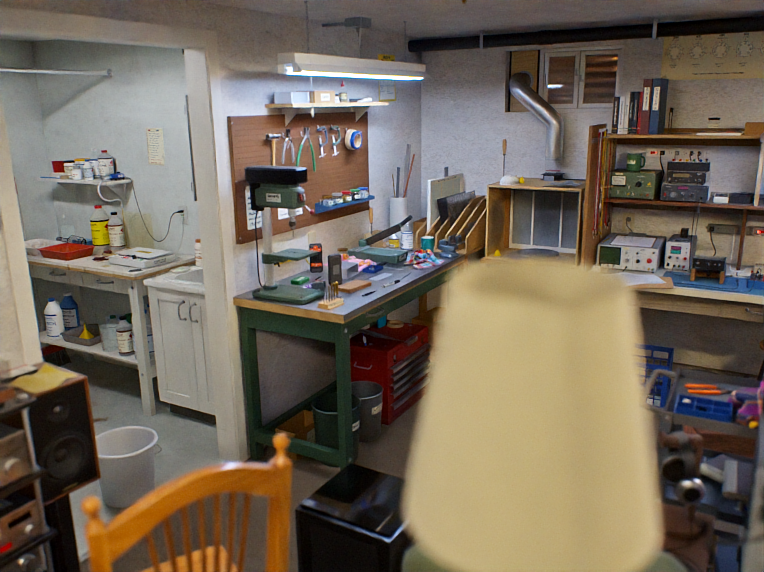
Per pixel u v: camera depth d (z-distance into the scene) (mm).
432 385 590
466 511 546
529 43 4047
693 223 4003
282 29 3309
